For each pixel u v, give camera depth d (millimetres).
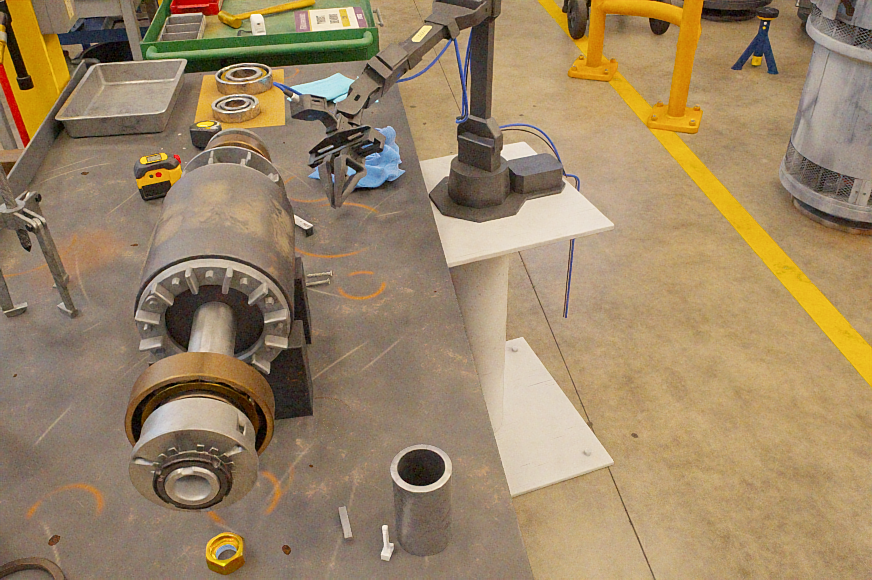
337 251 1236
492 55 1533
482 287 1780
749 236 2864
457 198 1671
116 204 1373
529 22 4930
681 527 1845
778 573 1740
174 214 869
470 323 1845
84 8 2678
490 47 1518
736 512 1876
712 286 2619
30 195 1075
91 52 3895
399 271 1188
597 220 1632
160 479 640
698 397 2195
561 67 4284
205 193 885
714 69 4217
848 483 1939
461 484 855
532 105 3872
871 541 1801
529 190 1711
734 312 2503
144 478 655
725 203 3060
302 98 1193
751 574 1740
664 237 2870
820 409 2147
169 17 2264
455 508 829
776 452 2025
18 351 1053
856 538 1809
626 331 2437
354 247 1245
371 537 801
